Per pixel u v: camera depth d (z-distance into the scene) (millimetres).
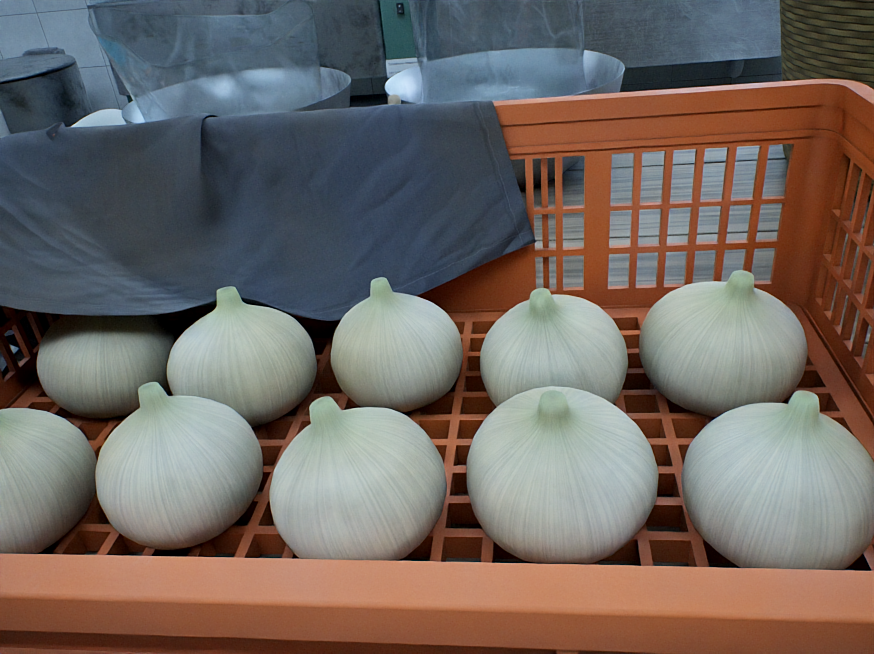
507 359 382
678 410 419
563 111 436
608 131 440
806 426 284
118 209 477
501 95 863
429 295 513
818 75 619
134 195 475
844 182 424
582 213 678
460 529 343
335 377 460
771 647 134
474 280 503
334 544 300
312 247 476
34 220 450
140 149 468
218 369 393
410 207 462
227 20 2126
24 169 466
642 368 438
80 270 440
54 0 2663
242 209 483
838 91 410
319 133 453
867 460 288
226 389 393
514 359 379
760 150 437
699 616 133
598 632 137
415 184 457
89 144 474
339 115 451
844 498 275
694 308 382
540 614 137
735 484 287
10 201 444
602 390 376
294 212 473
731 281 374
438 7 1976
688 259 478
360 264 473
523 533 298
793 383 374
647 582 139
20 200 451
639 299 497
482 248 473
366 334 397
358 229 470
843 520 274
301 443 320
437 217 463
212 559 154
